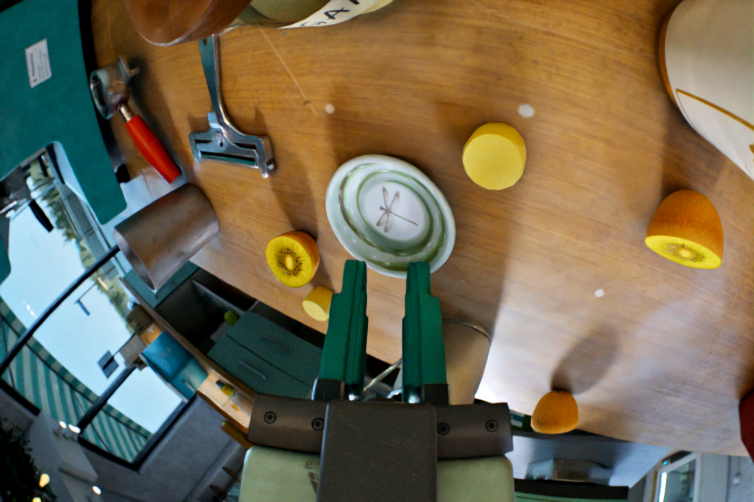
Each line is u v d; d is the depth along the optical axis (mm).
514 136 135
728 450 154
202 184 328
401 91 164
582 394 243
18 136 191
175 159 328
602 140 124
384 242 233
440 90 154
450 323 258
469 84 144
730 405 137
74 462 1054
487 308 237
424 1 123
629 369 196
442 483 78
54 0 128
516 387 284
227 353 1412
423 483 63
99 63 291
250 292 442
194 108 254
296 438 90
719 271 111
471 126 159
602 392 228
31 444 869
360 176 203
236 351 1426
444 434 90
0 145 162
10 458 396
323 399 108
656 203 123
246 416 1653
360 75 168
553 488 363
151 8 58
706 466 893
